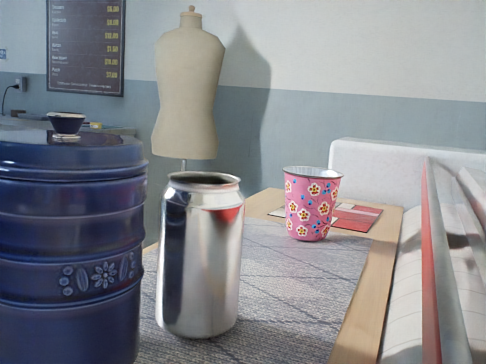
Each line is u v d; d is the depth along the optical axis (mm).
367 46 2282
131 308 290
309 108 2434
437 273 234
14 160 240
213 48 2167
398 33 2220
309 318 391
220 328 337
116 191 259
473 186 613
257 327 369
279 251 561
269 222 692
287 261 528
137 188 276
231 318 345
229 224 324
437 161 853
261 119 2542
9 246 247
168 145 2223
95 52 2884
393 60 2246
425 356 213
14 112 2994
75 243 251
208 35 2176
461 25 2116
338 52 2338
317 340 355
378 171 895
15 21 3098
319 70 2386
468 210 534
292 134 2488
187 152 2216
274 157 2545
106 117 2930
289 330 368
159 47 2205
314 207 590
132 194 271
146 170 287
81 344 264
